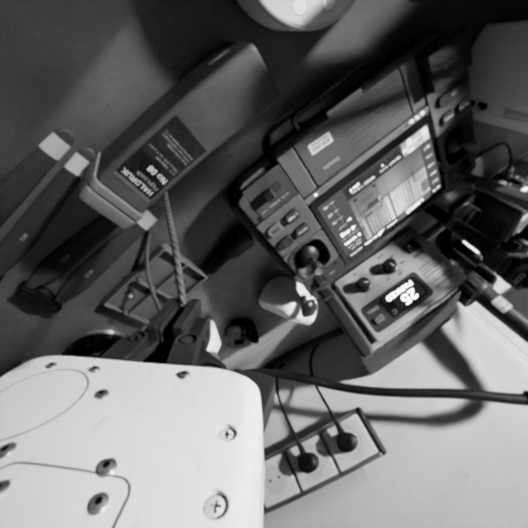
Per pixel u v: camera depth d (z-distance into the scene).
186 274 0.343
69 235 0.255
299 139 0.246
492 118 0.275
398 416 0.491
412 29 0.237
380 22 0.223
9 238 0.223
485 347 0.479
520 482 0.368
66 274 0.282
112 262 0.289
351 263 0.344
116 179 0.183
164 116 0.169
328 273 0.343
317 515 0.457
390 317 0.415
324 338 0.578
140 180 0.191
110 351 0.110
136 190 0.194
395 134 0.259
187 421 0.065
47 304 0.283
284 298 0.391
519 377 0.430
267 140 0.270
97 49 0.170
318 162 0.258
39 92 0.173
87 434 0.057
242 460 0.056
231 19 0.186
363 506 0.435
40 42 0.157
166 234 0.300
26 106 0.175
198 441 0.059
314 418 0.567
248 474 0.054
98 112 0.196
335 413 0.553
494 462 0.390
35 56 0.160
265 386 0.101
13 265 0.244
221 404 0.073
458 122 0.268
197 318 0.155
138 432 0.060
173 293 0.357
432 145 0.275
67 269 0.269
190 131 0.182
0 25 0.147
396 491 0.426
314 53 0.225
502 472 0.381
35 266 0.260
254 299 0.441
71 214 0.242
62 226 0.246
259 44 0.205
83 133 0.202
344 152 0.259
